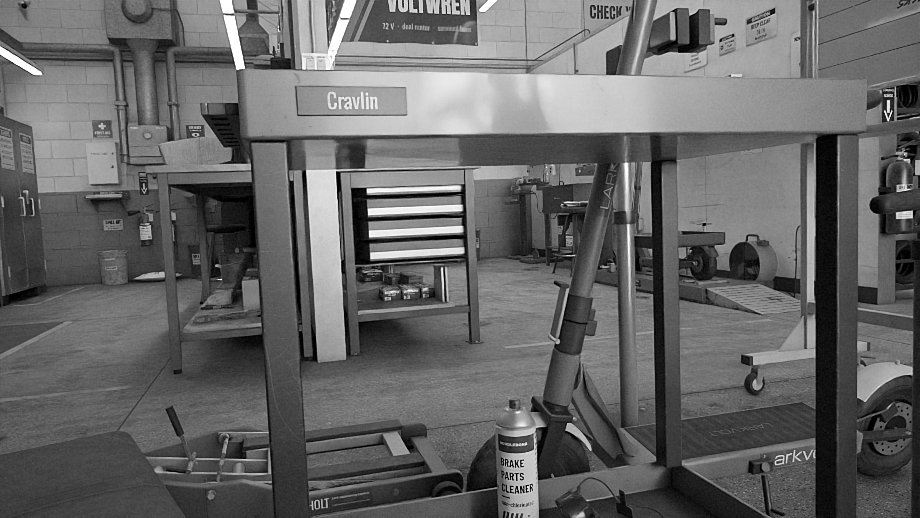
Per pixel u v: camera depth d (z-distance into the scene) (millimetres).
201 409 2248
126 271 7195
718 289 4018
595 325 1191
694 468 1241
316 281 2865
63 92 7108
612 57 1761
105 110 7231
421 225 3117
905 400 1461
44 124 7077
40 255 6288
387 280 4102
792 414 1431
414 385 2441
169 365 2961
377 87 589
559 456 1227
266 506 1309
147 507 518
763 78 704
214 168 2761
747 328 3238
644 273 4934
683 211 5476
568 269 6607
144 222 7280
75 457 637
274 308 585
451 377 2534
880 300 3752
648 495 1135
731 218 4908
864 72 1917
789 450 1299
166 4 7061
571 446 1222
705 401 2097
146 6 6925
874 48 1880
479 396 2261
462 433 1894
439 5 8180
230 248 5947
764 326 3270
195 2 7413
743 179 4757
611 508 1093
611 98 656
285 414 593
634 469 1146
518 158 908
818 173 773
